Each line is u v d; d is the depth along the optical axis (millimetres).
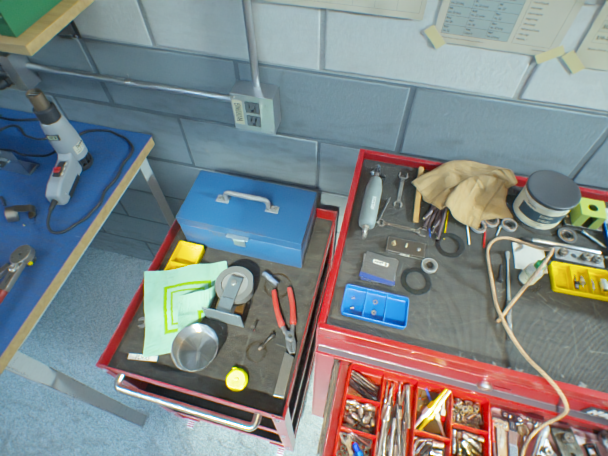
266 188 1072
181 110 1053
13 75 1029
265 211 1026
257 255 1075
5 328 818
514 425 726
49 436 1519
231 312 982
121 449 1491
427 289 752
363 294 747
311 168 1104
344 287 758
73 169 1017
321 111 935
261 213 1023
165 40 886
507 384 675
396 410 733
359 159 927
